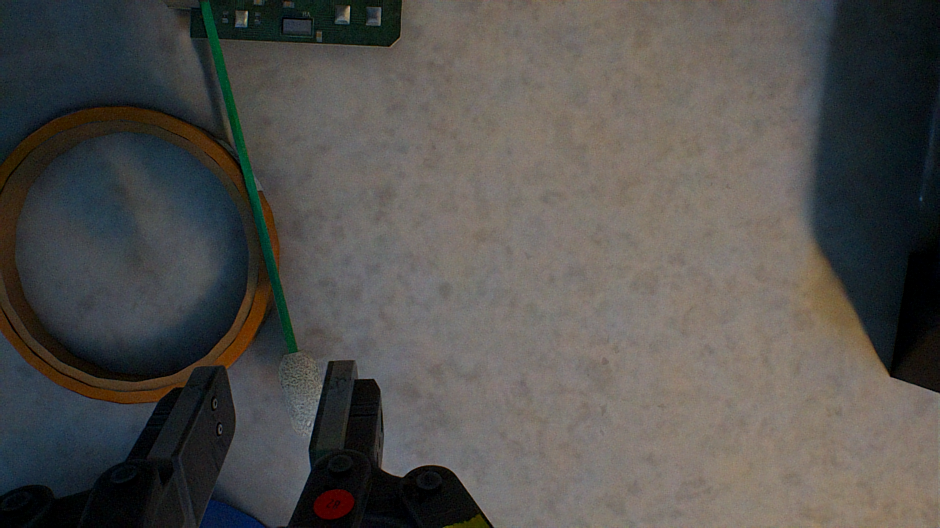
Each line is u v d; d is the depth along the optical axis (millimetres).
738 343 217
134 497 137
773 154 211
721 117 210
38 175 215
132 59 211
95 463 225
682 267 215
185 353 221
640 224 214
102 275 219
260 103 212
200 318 219
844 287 214
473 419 221
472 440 222
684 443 220
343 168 214
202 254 217
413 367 220
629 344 217
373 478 148
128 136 214
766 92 209
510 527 225
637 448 221
